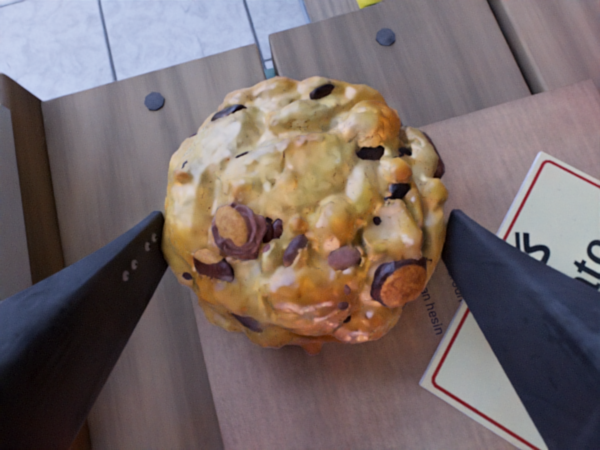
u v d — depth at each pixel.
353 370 0.125
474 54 0.154
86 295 0.078
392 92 0.152
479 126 0.142
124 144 0.151
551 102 0.143
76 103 0.156
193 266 0.109
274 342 0.106
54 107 0.156
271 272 0.102
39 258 0.130
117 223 0.144
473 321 0.125
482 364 0.122
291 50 0.157
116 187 0.147
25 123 0.144
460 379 0.121
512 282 0.082
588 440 0.060
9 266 0.114
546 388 0.071
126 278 0.093
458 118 0.143
